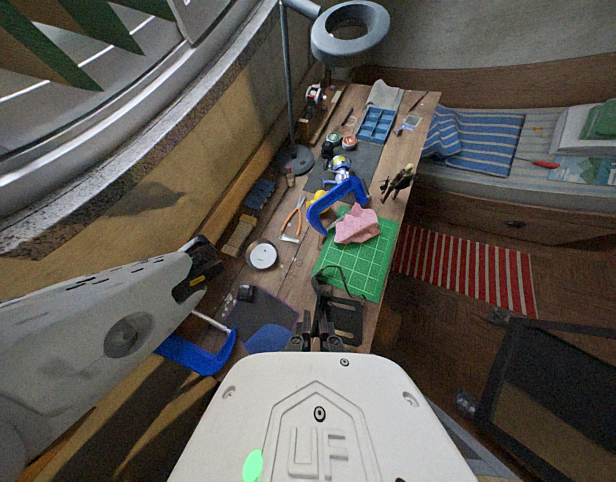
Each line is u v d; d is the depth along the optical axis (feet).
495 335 3.911
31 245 0.852
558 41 3.826
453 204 4.314
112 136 1.033
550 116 4.216
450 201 4.268
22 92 0.903
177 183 1.349
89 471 1.793
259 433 0.203
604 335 2.737
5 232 0.857
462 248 4.641
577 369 3.209
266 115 2.040
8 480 0.249
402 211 1.926
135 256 1.275
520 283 4.268
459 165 3.858
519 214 4.024
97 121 1.015
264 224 1.964
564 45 3.849
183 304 0.414
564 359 3.249
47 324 0.252
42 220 0.877
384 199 1.923
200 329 1.578
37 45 0.505
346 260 1.731
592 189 3.515
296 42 2.168
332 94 2.706
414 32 4.059
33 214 0.890
